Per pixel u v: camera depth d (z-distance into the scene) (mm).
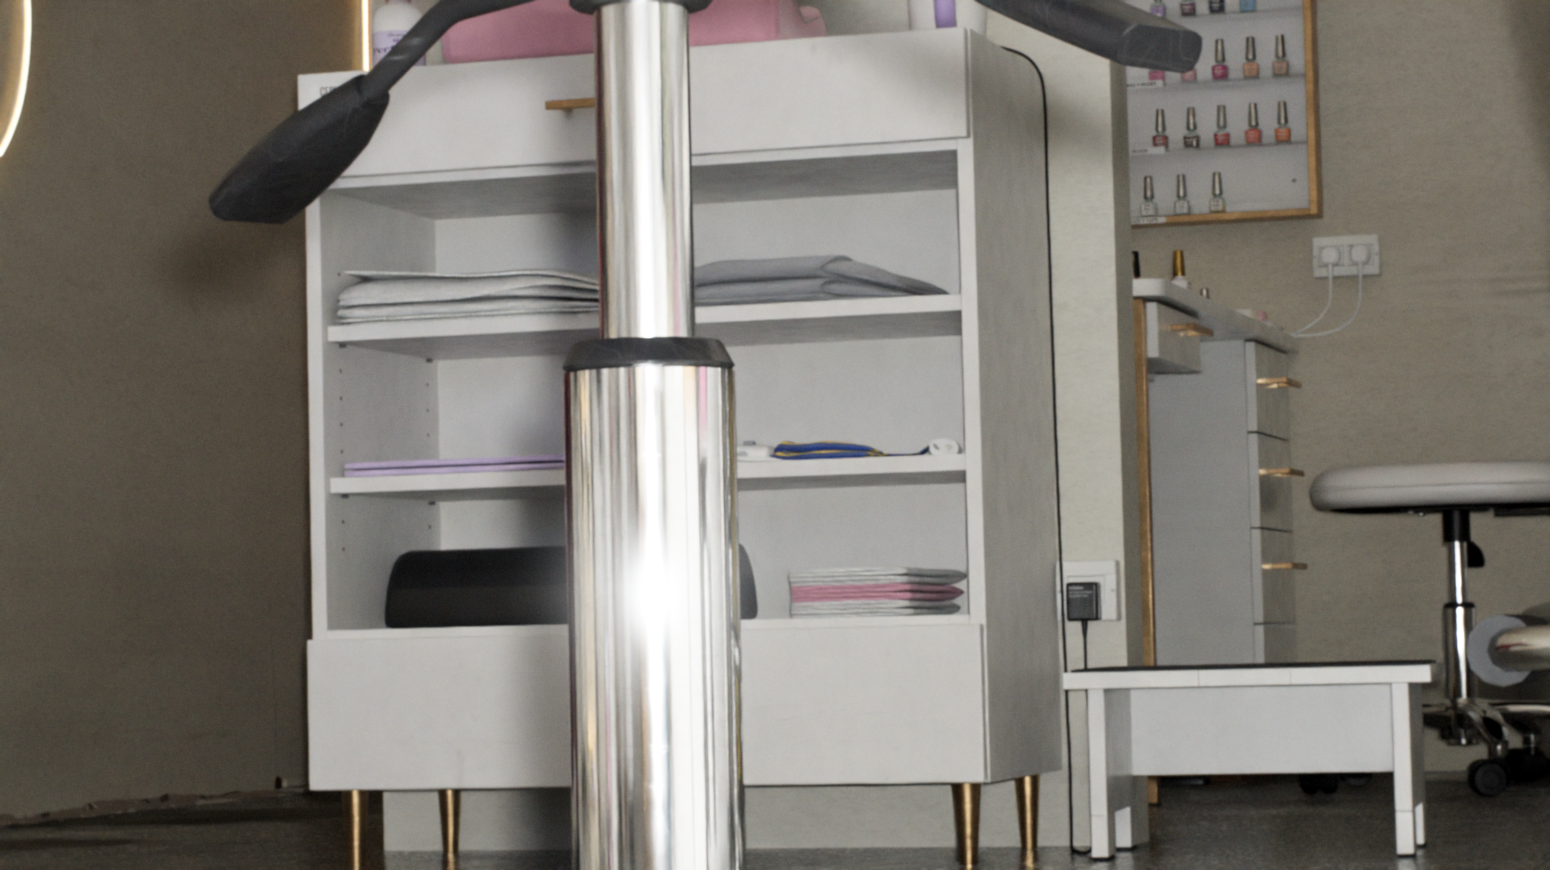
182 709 6272
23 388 5789
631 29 1073
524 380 4634
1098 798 4116
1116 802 4189
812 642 4119
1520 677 1704
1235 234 6619
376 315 4321
